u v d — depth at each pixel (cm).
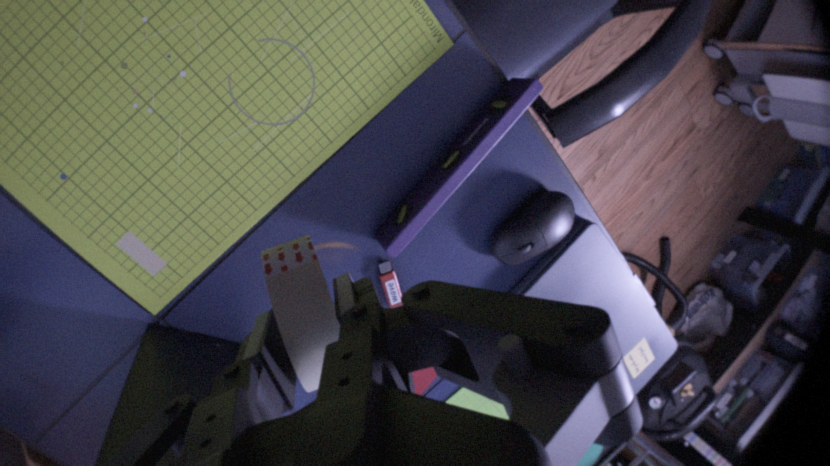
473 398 54.6
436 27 41.8
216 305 43.1
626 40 133.4
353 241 45.3
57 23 33.5
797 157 174.5
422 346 11.2
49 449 42.2
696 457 155.7
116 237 38.8
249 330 44.7
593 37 130.0
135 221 39.0
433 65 42.9
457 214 47.6
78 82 35.1
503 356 7.8
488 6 64.5
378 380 8.3
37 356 39.7
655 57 56.4
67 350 40.3
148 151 37.9
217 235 41.2
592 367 6.9
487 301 9.6
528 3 66.1
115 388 42.5
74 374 41.1
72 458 43.1
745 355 134.7
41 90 34.4
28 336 39.0
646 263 152.5
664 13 135.0
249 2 37.1
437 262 48.5
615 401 7.0
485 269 50.4
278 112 39.9
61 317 39.4
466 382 10.4
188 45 36.7
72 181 36.7
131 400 31.4
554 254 50.9
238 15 37.1
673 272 165.4
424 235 47.2
